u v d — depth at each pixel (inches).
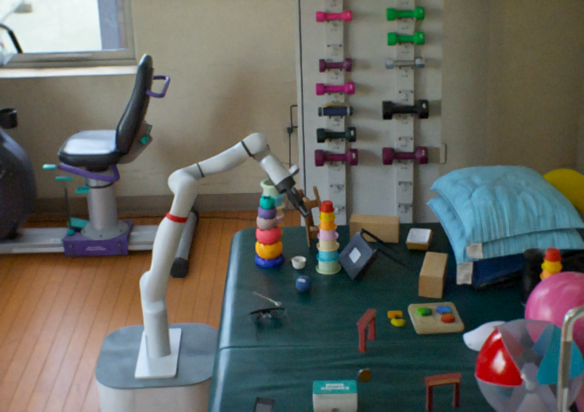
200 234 238.76
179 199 159.60
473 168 177.07
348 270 174.77
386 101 195.05
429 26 191.90
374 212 205.64
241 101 240.30
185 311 207.62
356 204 205.03
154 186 248.17
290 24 233.62
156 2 231.96
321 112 195.28
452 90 239.07
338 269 177.04
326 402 139.90
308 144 200.49
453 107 240.56
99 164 217.03
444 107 240.57
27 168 224.22
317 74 195.37
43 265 227.34
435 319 160.15
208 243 234.50
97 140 222.95
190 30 234.25
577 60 220.90
